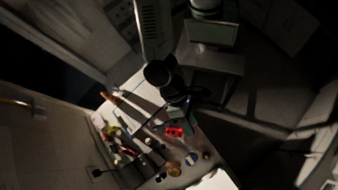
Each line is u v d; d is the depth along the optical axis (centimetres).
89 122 84.4
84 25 119.8
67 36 116.4
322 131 59.9
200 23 51.3
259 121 133.6
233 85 77.6
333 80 75.2
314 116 86.2
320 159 44.0
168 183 66.2
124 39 178.2
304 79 120.0
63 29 106.4
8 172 22.0
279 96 129.9
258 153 127.5
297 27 83.9
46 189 32.1
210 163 62.5
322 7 47.0
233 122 142.6
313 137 67.4
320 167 41.2
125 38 163.5
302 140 80.5
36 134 41.9
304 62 121.9
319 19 51.1
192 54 72.7
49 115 55.4
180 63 73.7
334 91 67.9
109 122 83.5
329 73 93.0
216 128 147.1
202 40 62.7
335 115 52.7
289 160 77.4
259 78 141.3
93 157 67.7
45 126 49.2
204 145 65.1
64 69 261.6
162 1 18.3
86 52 158.3
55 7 80.3
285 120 123.1
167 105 39.3
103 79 197.1
